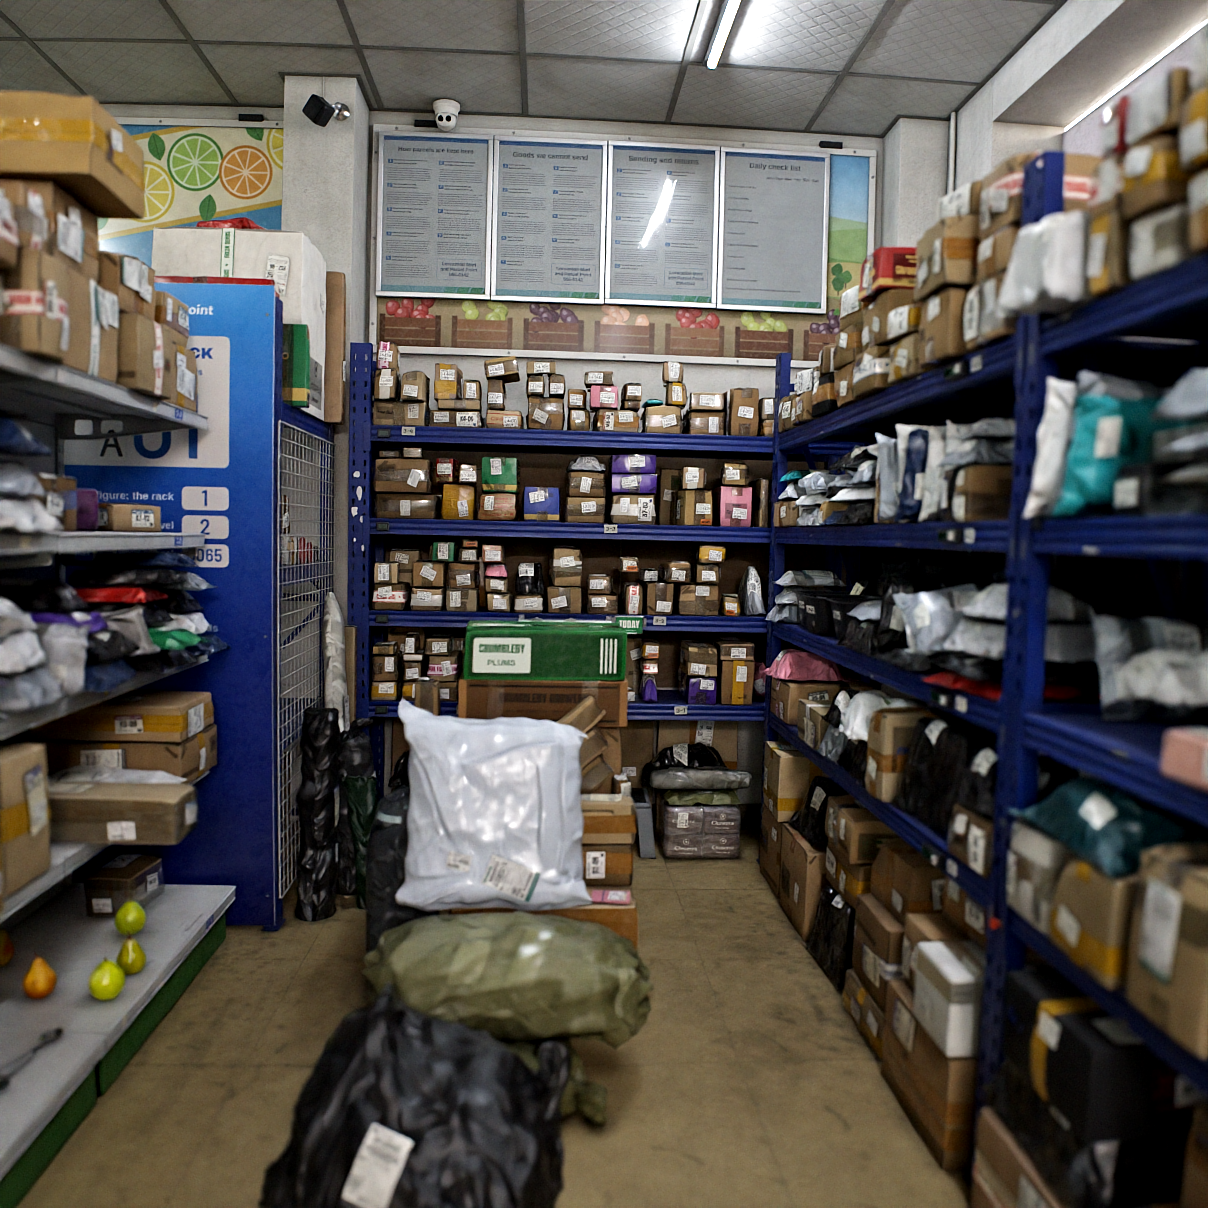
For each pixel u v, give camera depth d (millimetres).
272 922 3089
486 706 2798
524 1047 2166
